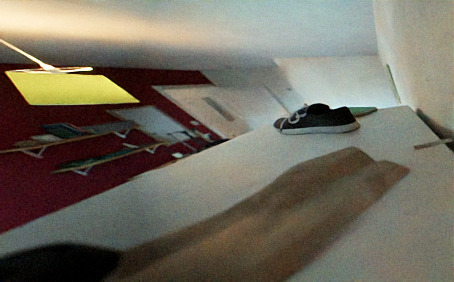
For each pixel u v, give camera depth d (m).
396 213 0.147
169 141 2.131
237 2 0.707
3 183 1.279
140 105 2.126
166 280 0.099
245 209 0.163
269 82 3.440
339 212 0.149
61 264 0.100
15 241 0.147
